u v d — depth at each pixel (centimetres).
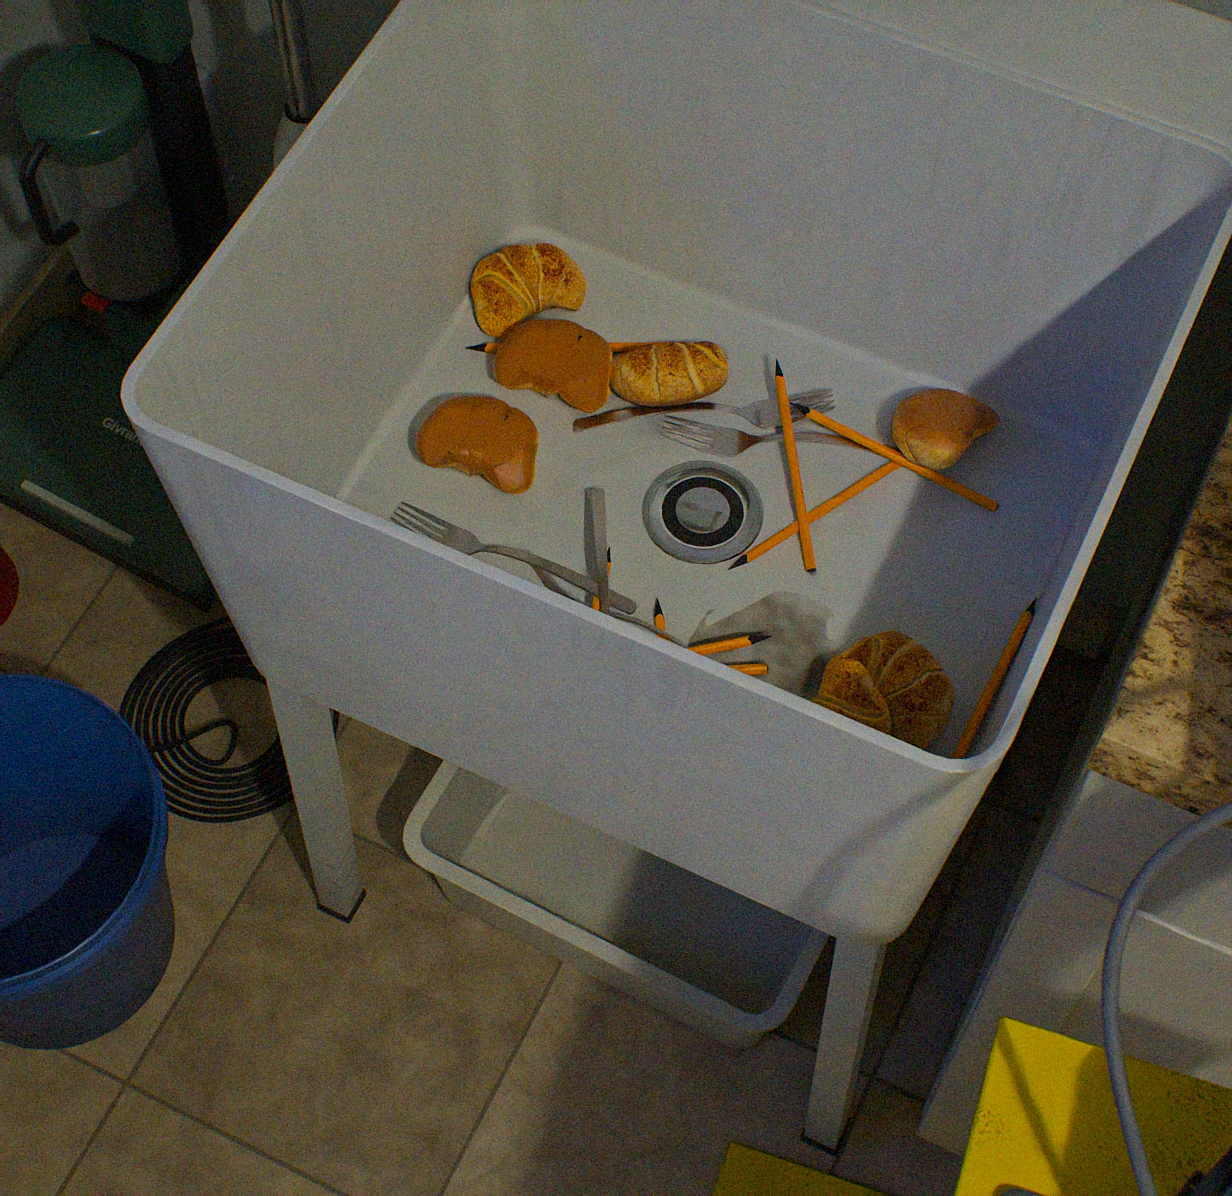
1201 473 135.6
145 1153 185.9
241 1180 184.7
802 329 163.0
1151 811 113.8
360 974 194.3
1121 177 137.1
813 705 112.2
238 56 196.6
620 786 135.2
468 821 197.5
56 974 168.1
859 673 142.2
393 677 137.6
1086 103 133.9
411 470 156.7
